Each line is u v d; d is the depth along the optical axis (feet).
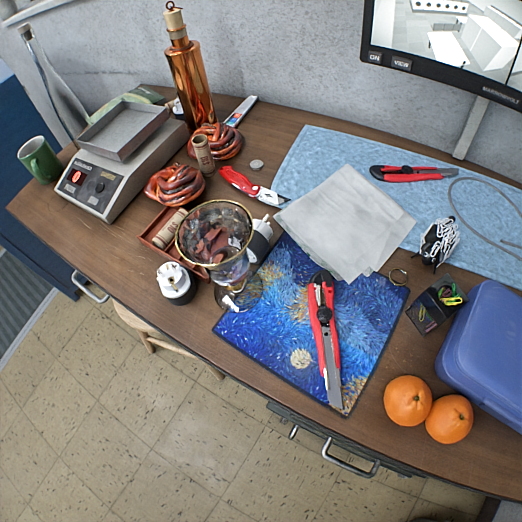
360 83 1.708
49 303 4.376
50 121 5.016
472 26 0.813
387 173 1.601
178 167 1.729
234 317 1.315
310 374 1.125
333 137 1.870
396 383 0.941
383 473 2.491
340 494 2.460
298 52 1.770
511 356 0.780
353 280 1.318
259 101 2.260
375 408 1.005
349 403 1.032
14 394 3.553
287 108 2.151
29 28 1.362
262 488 2.637
